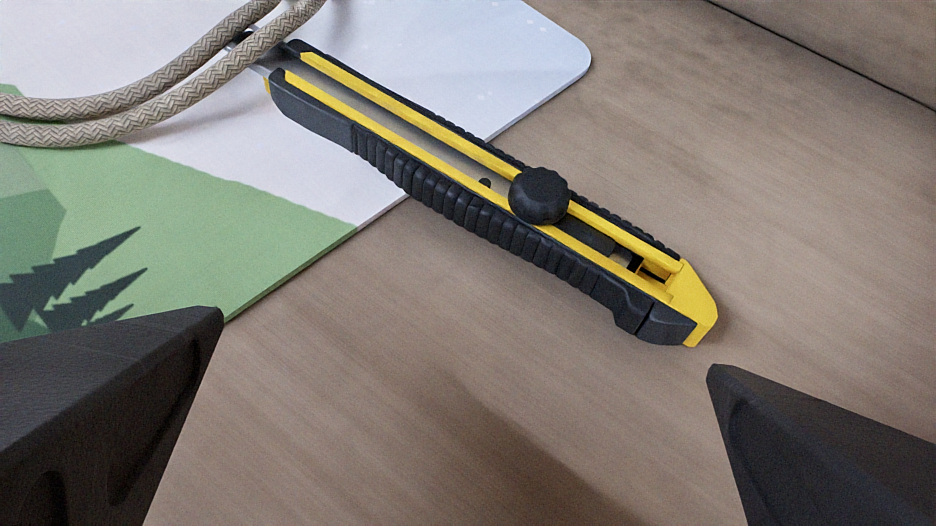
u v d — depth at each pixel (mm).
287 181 167
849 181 182
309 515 128
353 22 200
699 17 216
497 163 162
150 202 161
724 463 138
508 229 154
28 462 52
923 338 158
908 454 73
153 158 168
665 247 167
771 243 169
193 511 127
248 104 180
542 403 143
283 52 180
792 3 204
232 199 163
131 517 73
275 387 141
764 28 215
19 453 51
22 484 51
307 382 142
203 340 91
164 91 173
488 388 144
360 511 129
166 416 83
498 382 145
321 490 130
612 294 150
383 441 136
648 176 179
